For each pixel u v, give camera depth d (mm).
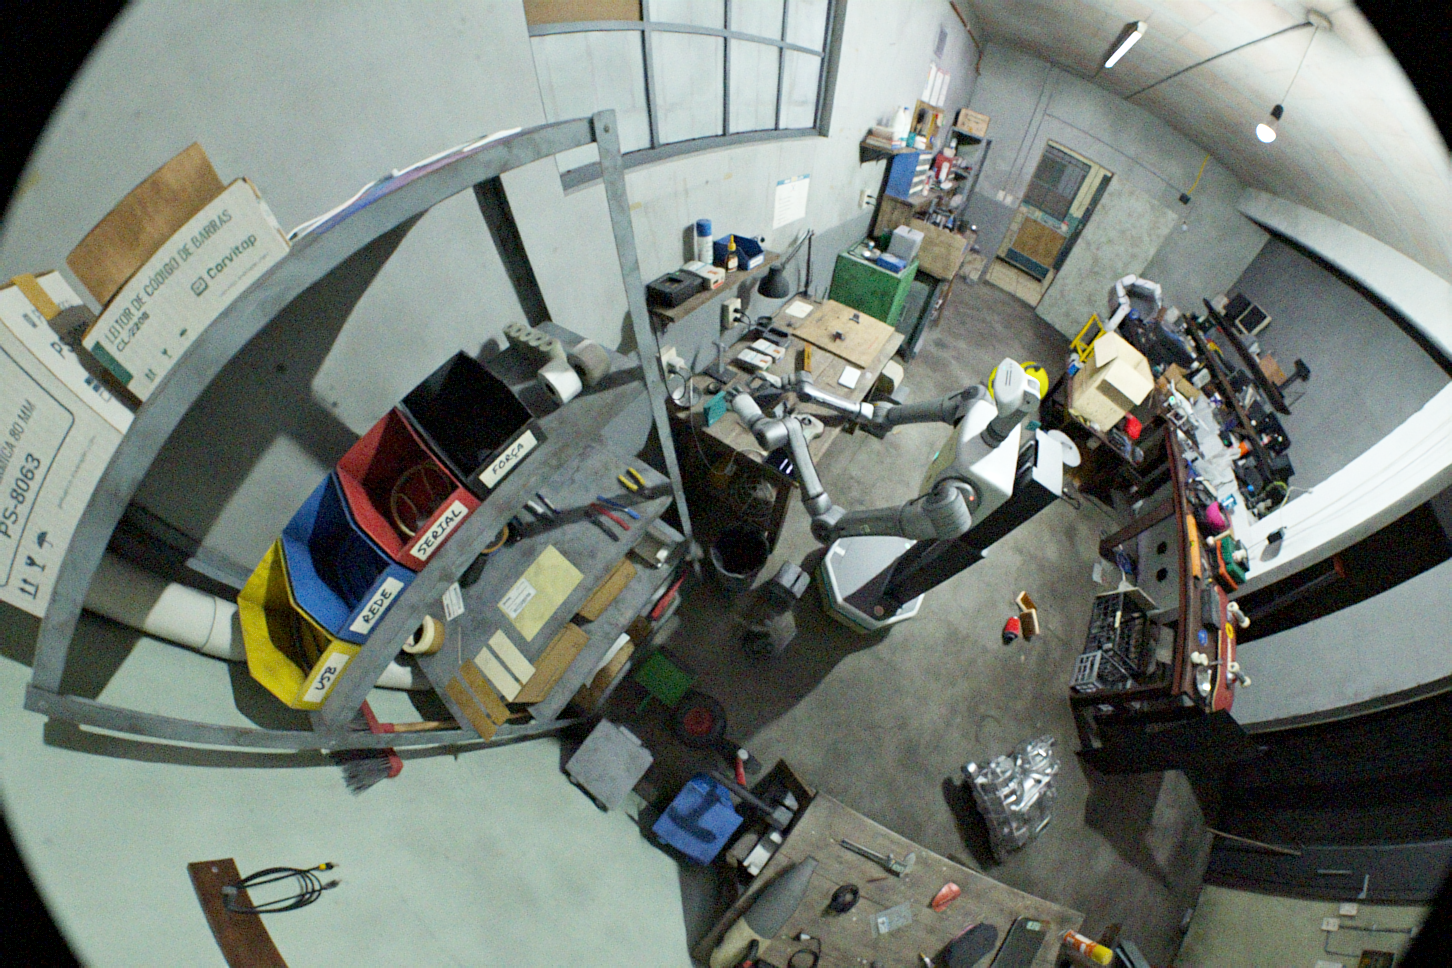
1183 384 1557
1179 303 2142
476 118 329
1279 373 939
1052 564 1932
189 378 81
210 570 248
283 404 324
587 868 691
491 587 843
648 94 562
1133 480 2037
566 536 922
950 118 2055
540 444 543
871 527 948
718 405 1267
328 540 417
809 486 1065
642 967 448
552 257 652
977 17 1093
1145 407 2345
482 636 781
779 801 1144
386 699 660
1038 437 761
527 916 420
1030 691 1565
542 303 685
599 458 1044
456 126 314
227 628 261
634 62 1224
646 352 578
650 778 1397
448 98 268
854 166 1423
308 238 152
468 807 593
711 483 1828
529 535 919
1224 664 767
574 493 985
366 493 441
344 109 160
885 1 644
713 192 898
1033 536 2028
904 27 832
